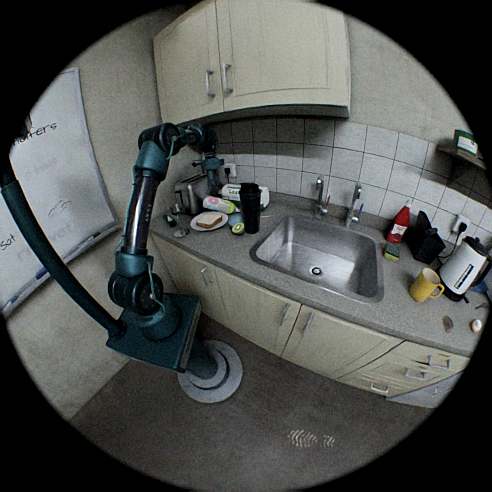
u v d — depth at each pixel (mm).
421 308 345
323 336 563
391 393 530
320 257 830
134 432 539
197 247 691
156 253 1058
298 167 810
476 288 295
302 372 932
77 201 533
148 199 390
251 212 672
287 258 843
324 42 238
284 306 584
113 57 346
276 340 809
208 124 937
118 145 622
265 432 626
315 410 700
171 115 689
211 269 740
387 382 498
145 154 364
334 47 236
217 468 425
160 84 594
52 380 405
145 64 495
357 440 454
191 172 1104
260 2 193
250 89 452
